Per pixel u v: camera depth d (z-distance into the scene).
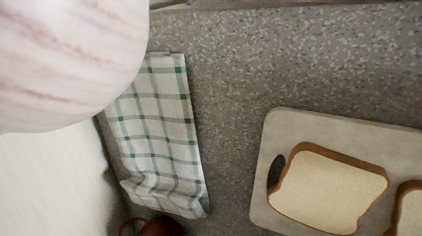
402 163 0.245
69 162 0.360
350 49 0.223
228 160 0.339
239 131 0.309
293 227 0.340
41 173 0.320
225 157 0.338
